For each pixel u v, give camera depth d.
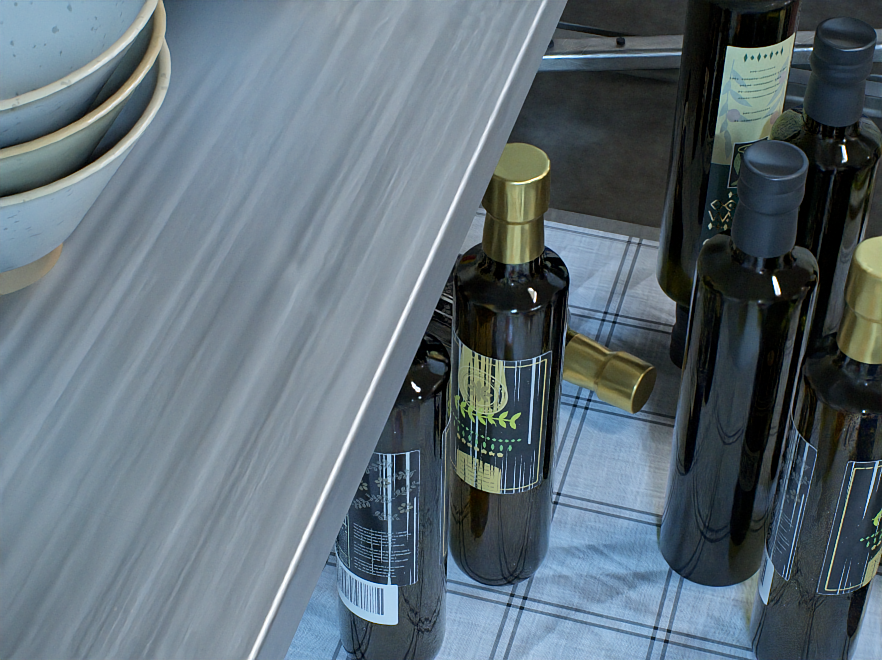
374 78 0.639
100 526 0.492
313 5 0.671
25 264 0.543
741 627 1.074
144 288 0.560
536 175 0.904
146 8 0.502
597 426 1.189
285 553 0.486
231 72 0.641
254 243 0.576
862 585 0.984
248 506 0.498
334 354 0.540
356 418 0.522
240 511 0.496
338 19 0.665
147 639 0.465
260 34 0.658
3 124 0.480
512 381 0.971
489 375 0.971
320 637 1.065
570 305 1.271
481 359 0.966
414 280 0.564
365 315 0.552
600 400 1.206
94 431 0.517
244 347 0.542
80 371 0.534
